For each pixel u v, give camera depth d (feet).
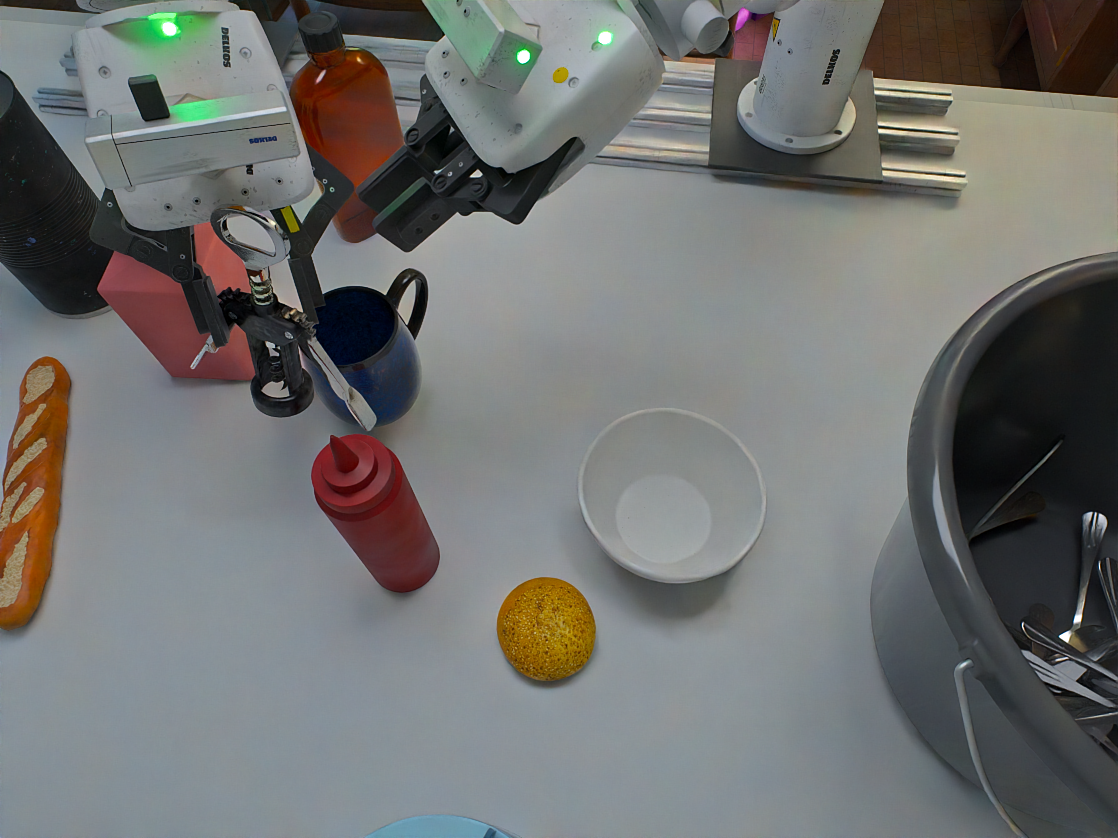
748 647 1.823
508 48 1.057
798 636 1.835
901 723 1.735
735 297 2.359
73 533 1.980
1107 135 2.718
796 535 1.965
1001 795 1.514
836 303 2.344
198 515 2.003
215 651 1.826
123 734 1.733
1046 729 0.994
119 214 1.323
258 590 1.900
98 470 2.071
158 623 1.860
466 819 1.191
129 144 1.107
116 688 1.784
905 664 1.549
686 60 7.489
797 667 1.799
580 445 2.101
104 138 1.091
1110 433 1.739
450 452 2.092
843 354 2.249
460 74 1.275
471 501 2.018
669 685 1.780
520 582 1.907
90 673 1.802
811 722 1.738
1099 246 2.455
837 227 2.503
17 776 1.691
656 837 1.624
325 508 1.467
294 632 1.847
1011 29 7.072
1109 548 1.912
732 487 1.908
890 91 2.762
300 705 1.763
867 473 2.053
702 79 2.786
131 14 1.166
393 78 2.902
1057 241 2.467
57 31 3.063
